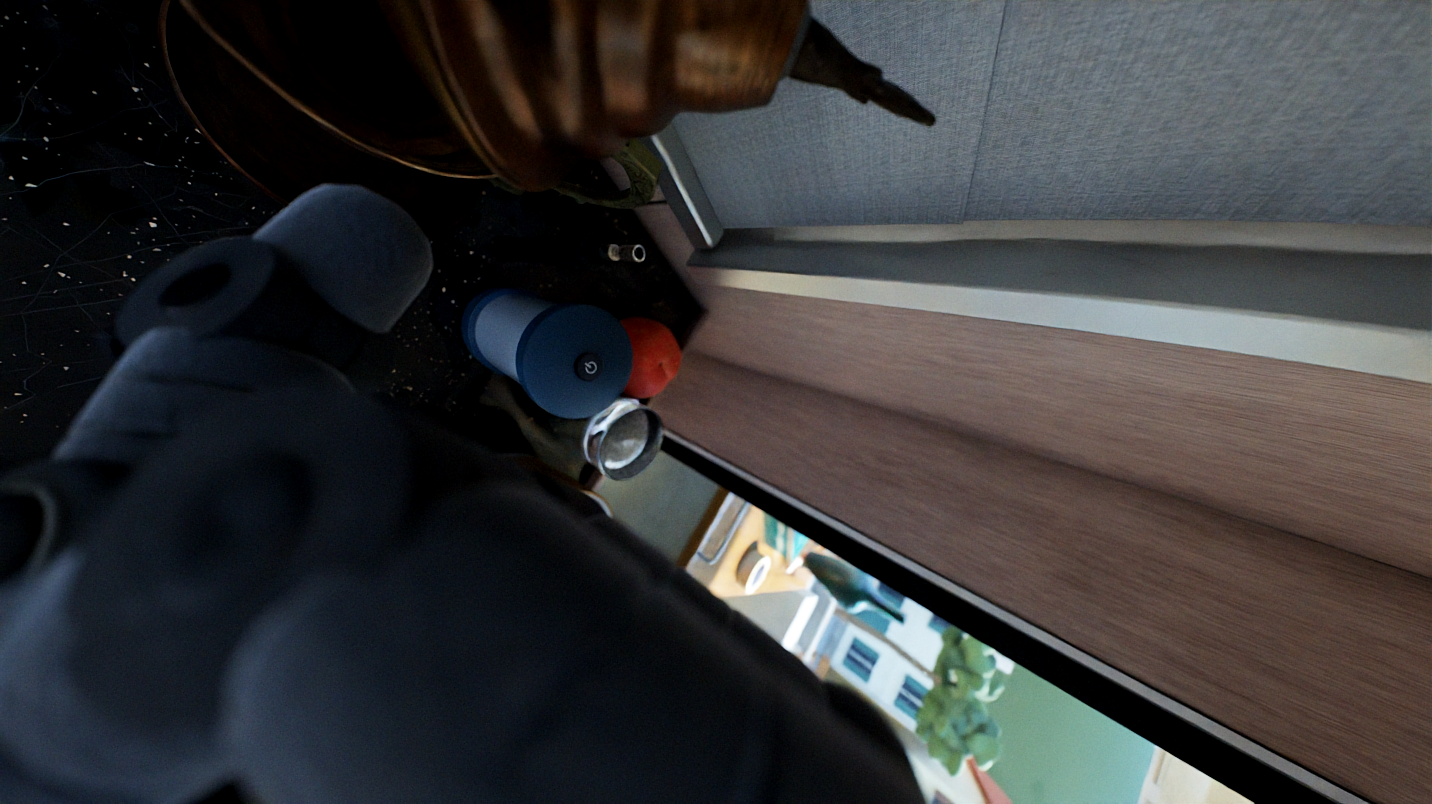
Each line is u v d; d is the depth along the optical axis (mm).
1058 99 106
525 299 221
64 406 137
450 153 127
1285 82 80
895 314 260
